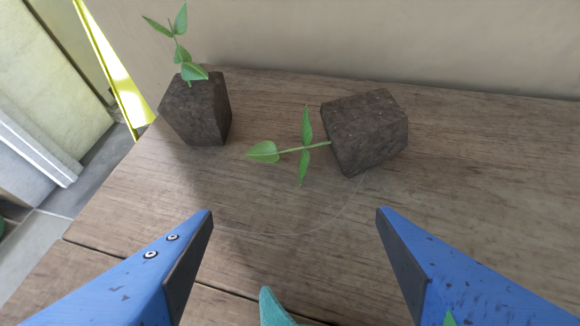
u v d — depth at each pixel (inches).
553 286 5.91
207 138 8.72
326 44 10.39
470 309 2.54
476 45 8.96
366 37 9.78
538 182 7.33
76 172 53.28
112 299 2.72
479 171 7.69
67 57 55.65
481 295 2.70
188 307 6.33
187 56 7.72
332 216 7.30
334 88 10.27
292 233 7.13
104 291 2.83
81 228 7.78
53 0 50.71
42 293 6.82
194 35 11.77
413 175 7.80
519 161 7.76
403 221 4.17
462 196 7.30
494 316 2.45
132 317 2.54
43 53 47.19
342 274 6.44
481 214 6.97
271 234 7.17
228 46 11.70
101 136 59.56
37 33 45.92
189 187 8.26
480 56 9.17
